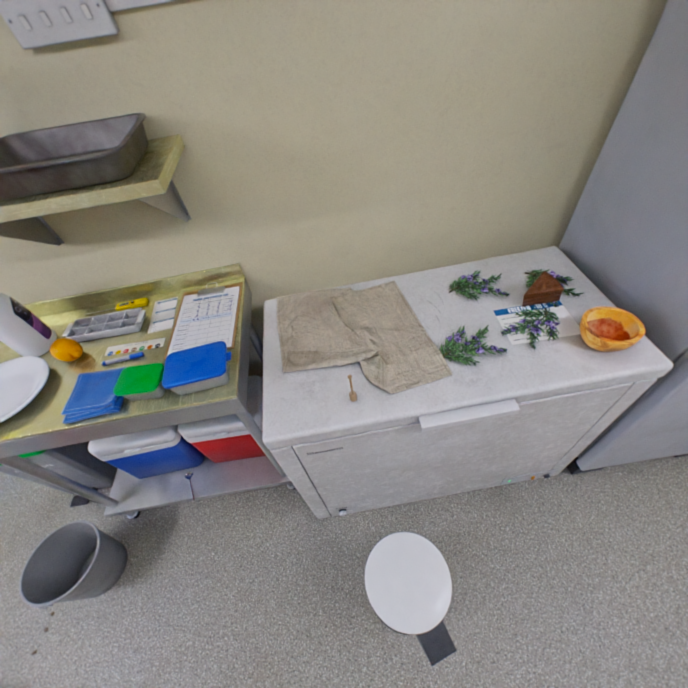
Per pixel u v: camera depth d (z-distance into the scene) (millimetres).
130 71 822
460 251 1347
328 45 832
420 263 1366
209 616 1396
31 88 826
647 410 1073
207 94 871
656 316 984
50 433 969
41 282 1206
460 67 900
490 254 1377
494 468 1332
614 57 936
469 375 942
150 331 1166
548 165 1131
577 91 982
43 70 805
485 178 1134
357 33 823
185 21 773
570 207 1263
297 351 1075
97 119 882
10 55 782
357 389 961
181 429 1382
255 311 1440
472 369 953
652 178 926
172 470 1613
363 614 1335
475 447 1139
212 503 1683
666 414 1089
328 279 1365
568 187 1201
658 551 1347
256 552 1521
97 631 1419
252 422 1167
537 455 1286
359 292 1209
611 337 946
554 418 1049
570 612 1265
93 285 1241
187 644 1351
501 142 1055
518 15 842
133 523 1672
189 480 1592
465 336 1030
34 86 824
